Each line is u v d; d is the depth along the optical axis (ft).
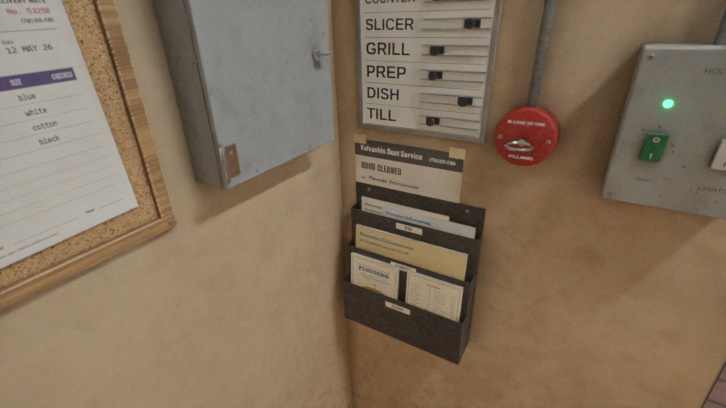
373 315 3.491
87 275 1.774
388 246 3.270
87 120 1.605
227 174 1.973
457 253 2.951
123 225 1.829
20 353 1.621
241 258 2.586
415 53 2.627
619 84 2.138
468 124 2.628
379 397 4.417
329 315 3.790
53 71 1.479
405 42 2.633
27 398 1.680
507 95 2.451
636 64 2.036
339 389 4.347
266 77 2.100
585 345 2.849
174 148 2.004
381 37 2.707
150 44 1.797
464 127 2.651
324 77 2.530
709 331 2.395
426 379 3.887
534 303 2.928
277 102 2.210
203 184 2.203
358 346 4.252
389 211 3.250
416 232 3.106
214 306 2.471
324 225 3.373
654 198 2.059
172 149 1.996
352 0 2.736
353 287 3.483
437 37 2.512
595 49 2.132
